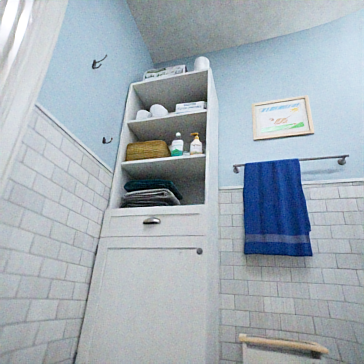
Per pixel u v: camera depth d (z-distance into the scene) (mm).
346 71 1812
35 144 1049
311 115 1752
